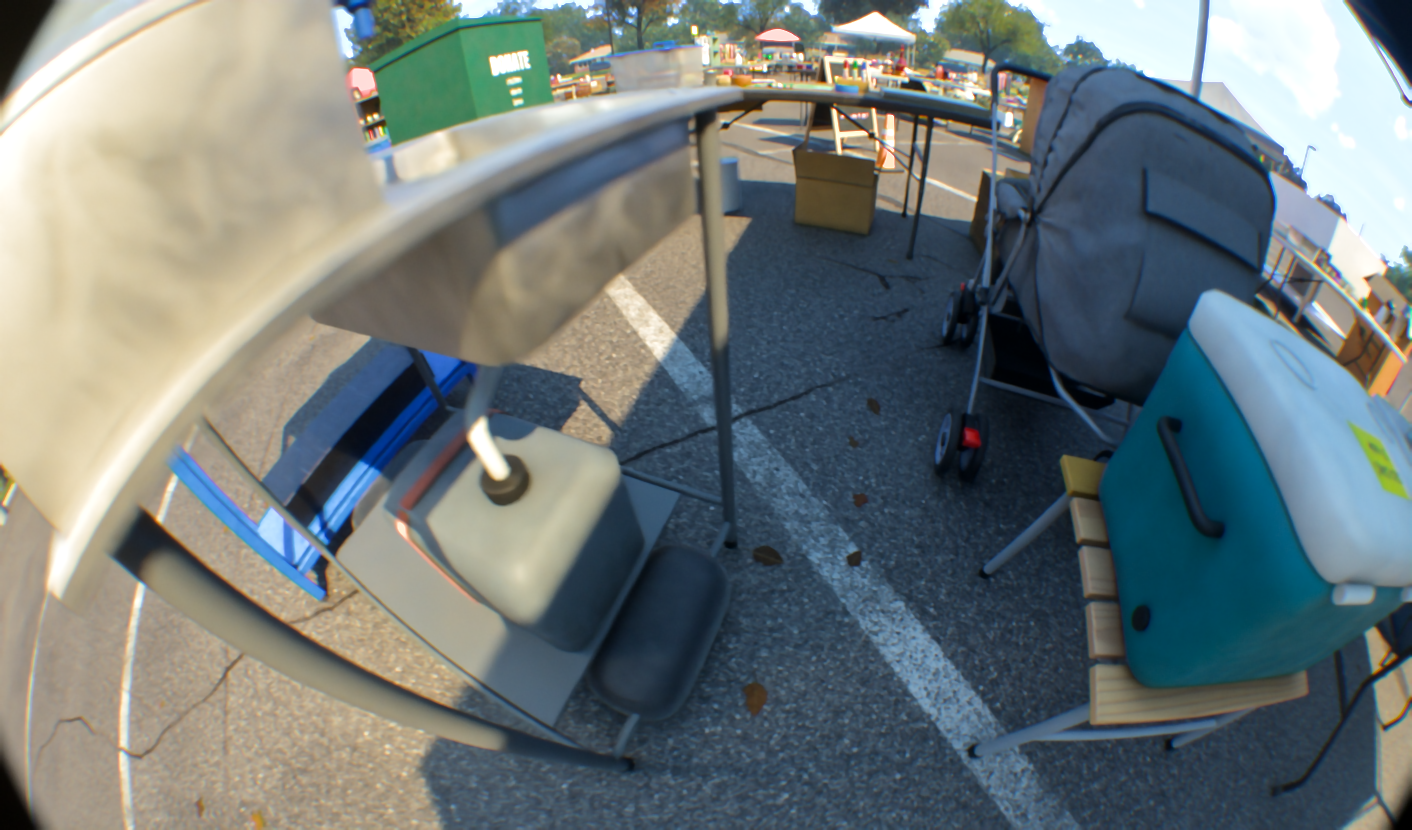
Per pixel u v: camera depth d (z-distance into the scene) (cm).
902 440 116.5
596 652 67.0
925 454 112.6
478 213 20.8
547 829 56.9
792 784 63.0
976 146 439.4
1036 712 64.1
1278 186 161.8
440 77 165.0
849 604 86.8
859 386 132.2
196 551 93.0
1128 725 55.4
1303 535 13.5
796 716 71.9
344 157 12.8
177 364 8.4
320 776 55.0
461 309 24.6
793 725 70.8
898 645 79.4
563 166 25.0
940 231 219.2
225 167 7.9
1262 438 20.3
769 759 66.6
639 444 120.9
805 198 211.5
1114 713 32.3
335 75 10.4
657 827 58.3
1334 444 12.4
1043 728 45.3
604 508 60.7
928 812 55.5
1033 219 67.7
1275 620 15.6
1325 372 18.8
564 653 65.9
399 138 197.5
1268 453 19.3
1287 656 18.2
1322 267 97.1
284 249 11.8
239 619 10.2
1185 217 36.4
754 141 392.0
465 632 67.8
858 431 119.7
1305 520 13.5
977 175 323.4
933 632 80.2
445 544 51.3
